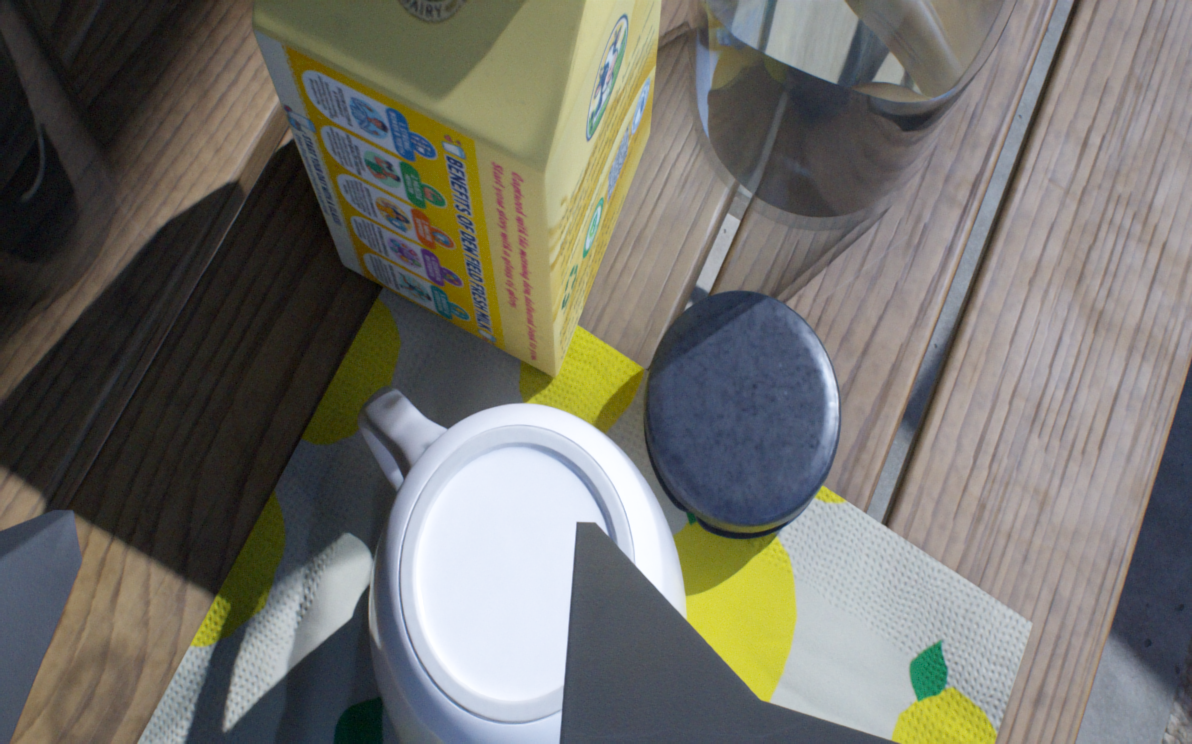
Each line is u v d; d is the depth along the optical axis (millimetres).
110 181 358
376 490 327
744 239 350
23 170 360
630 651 96
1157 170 355
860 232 350
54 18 377
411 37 240
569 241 286
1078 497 325
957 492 326
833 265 347
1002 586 318
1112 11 372
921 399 1095
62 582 128
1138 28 370
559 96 234
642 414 333
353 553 322
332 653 314
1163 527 1056
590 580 111
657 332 341
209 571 322
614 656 95
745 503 301
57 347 342
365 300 345
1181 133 359
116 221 354
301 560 321
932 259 347
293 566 321
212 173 359
